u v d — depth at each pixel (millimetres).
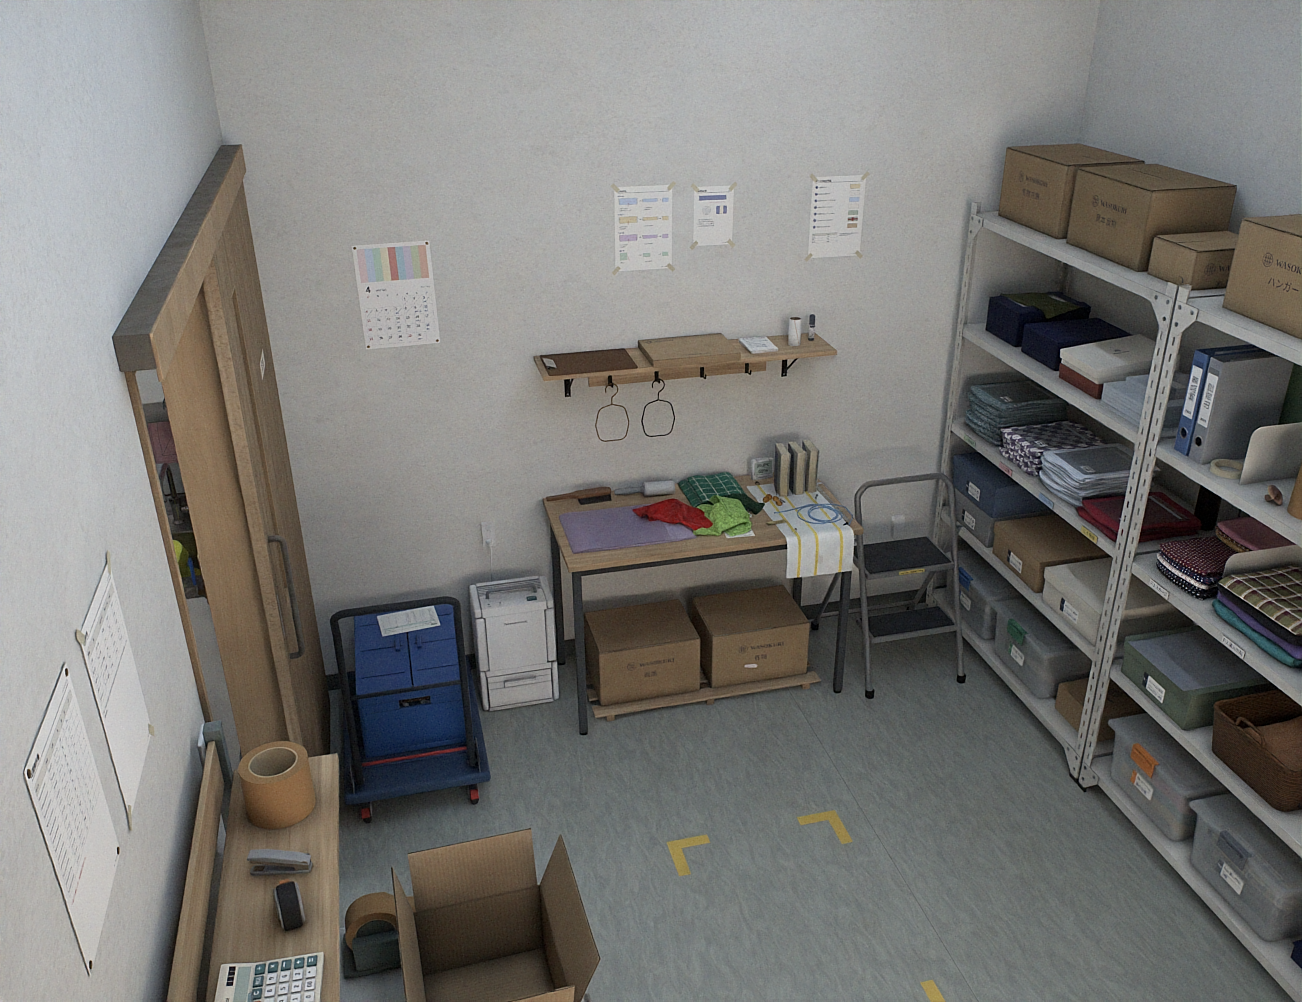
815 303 4341
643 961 3315
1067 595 3964
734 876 3618
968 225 4367
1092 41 4173
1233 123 3557
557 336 4129
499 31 3635
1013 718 4357
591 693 4441
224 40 3445
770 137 4015
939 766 4103
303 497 4143
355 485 4175
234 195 3146
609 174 3924
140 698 1685
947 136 4187
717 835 3785
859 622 4533
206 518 2998
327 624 4393
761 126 3990
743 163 4030
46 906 1196
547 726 4312
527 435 4268
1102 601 3865
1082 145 4133
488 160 3798
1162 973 3277
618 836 3780
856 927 3430
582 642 4079
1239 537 3438
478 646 4249
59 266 1540
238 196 3353
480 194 3840
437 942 2194
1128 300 4156
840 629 4365
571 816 3867
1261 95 3434
